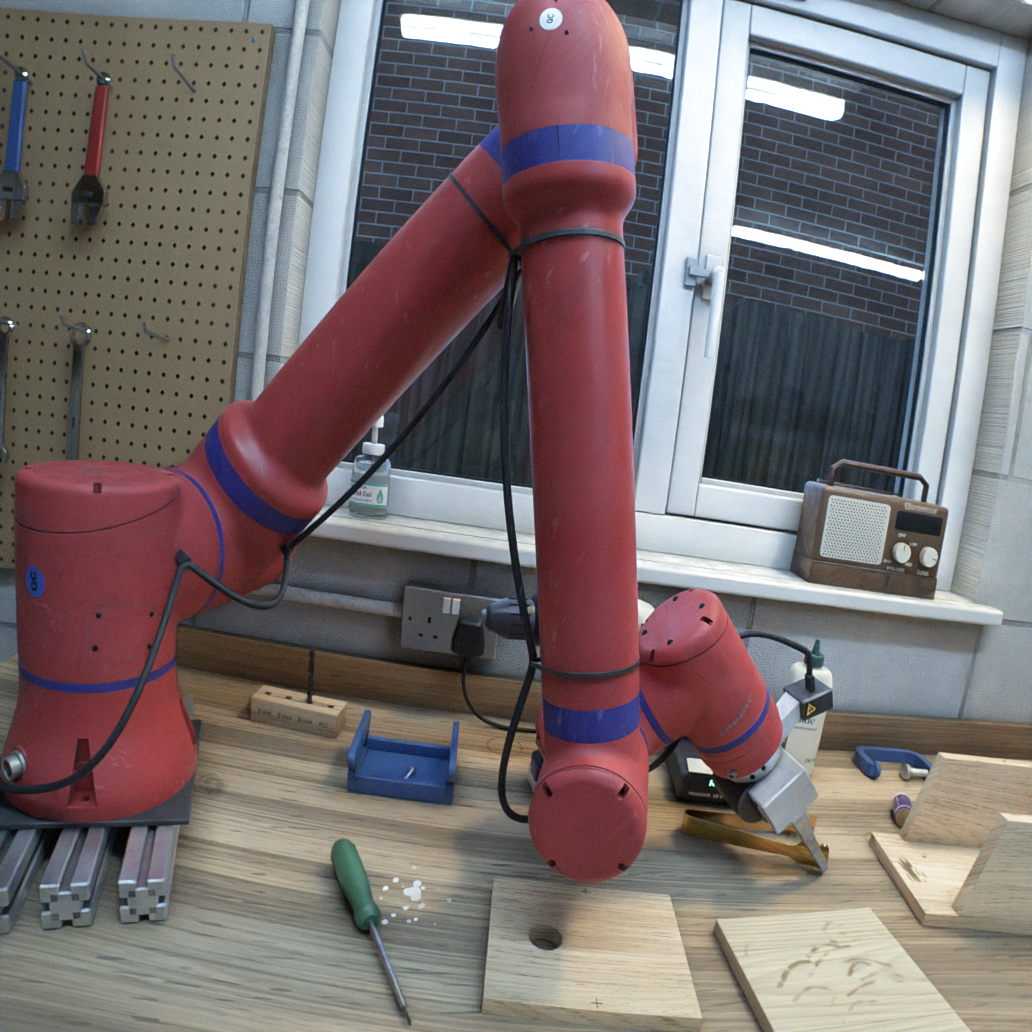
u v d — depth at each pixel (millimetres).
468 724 966
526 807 778
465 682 990
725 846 742
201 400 920
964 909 613
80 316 897
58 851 498
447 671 988
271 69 874
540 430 511
